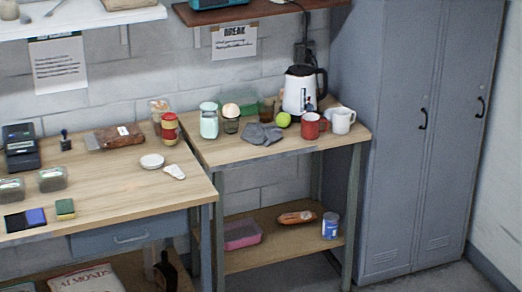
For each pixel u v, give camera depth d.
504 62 3.606
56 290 3.478
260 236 3.781
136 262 3.798
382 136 3.562
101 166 3.251
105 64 3.403
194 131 3.499
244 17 3.270
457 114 3.669
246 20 3.555
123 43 3.380
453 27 3.421
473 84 3.618
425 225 3.940
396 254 3.960
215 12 3.295
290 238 3.832
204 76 3.610
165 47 3.470
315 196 4.101
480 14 3.442
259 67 3.695
